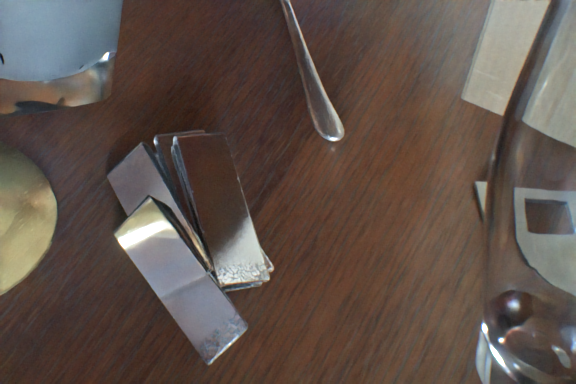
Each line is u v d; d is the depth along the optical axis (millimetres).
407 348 386
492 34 468
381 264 414
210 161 419
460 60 513
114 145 449
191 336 377
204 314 378
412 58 511
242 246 398
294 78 492
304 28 521
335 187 443
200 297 381
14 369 364
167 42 503
